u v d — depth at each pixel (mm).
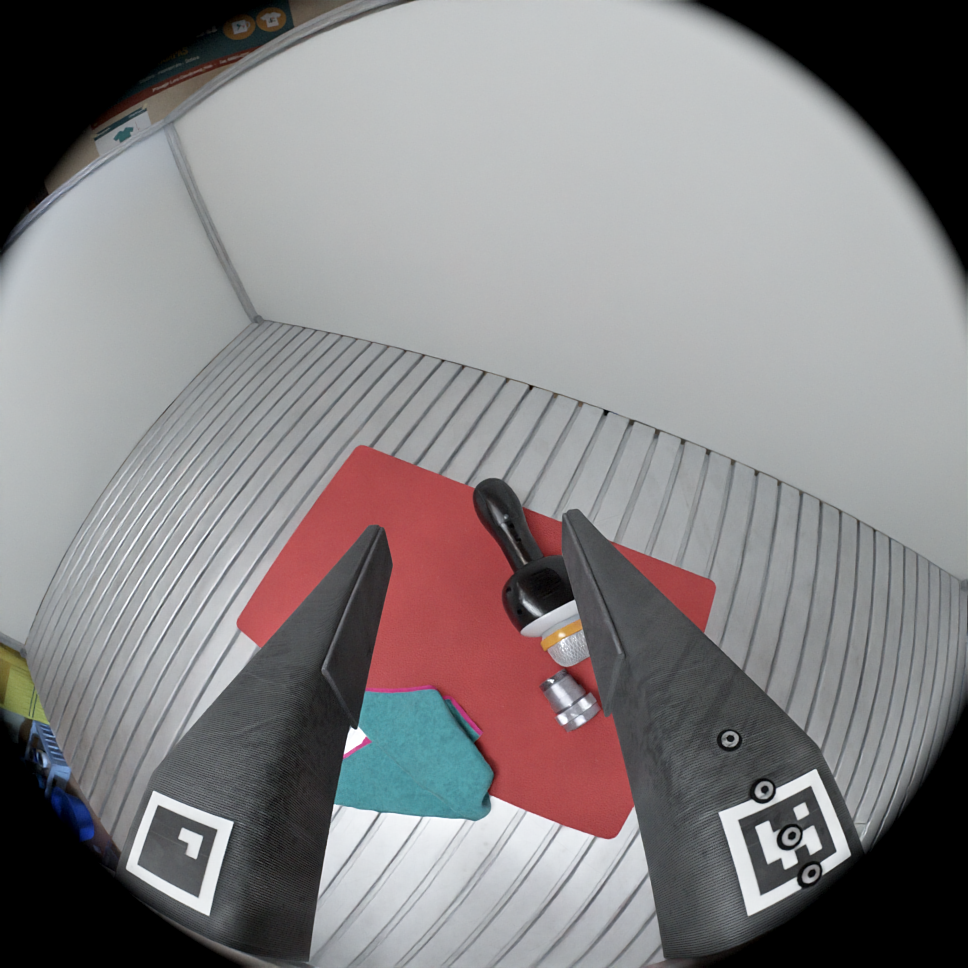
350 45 272
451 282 586
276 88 349
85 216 396
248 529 599
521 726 414
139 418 751
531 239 460
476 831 352
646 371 541
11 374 385
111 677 464
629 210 364
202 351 854
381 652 477
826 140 164
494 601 499
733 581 473
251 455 684
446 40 250
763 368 423
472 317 628
